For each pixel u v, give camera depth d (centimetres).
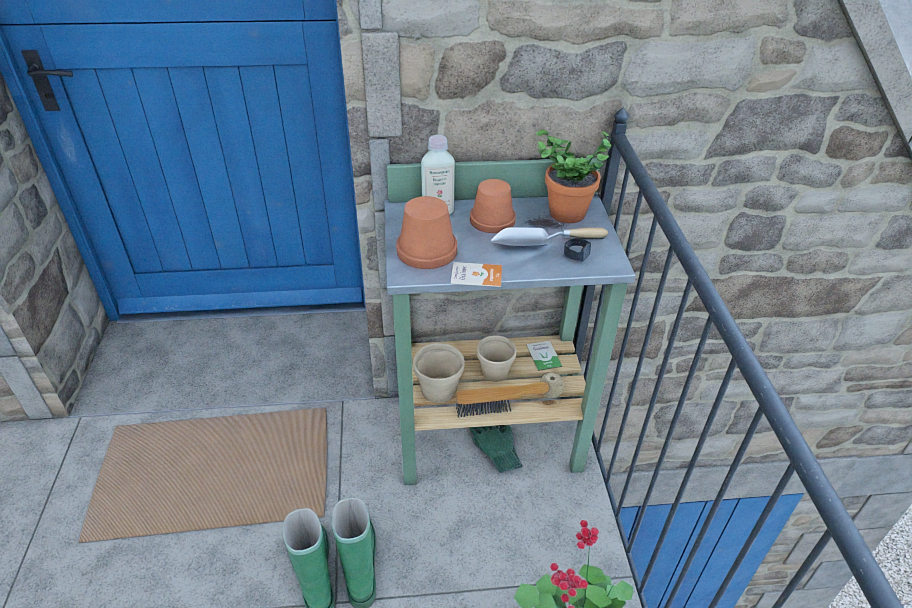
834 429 281.2
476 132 176.7
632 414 261.3
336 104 221.2
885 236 214.2
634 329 230.7
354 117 170.7
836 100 180.9
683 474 289.4
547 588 164.3
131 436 224.7
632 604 186.5
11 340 207.0
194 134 224.2
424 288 159.5
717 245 209.9
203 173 233.8
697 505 308.0
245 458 219.1
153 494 208.4
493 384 208.8
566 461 221.5
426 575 191.5
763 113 181.3
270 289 268.5
